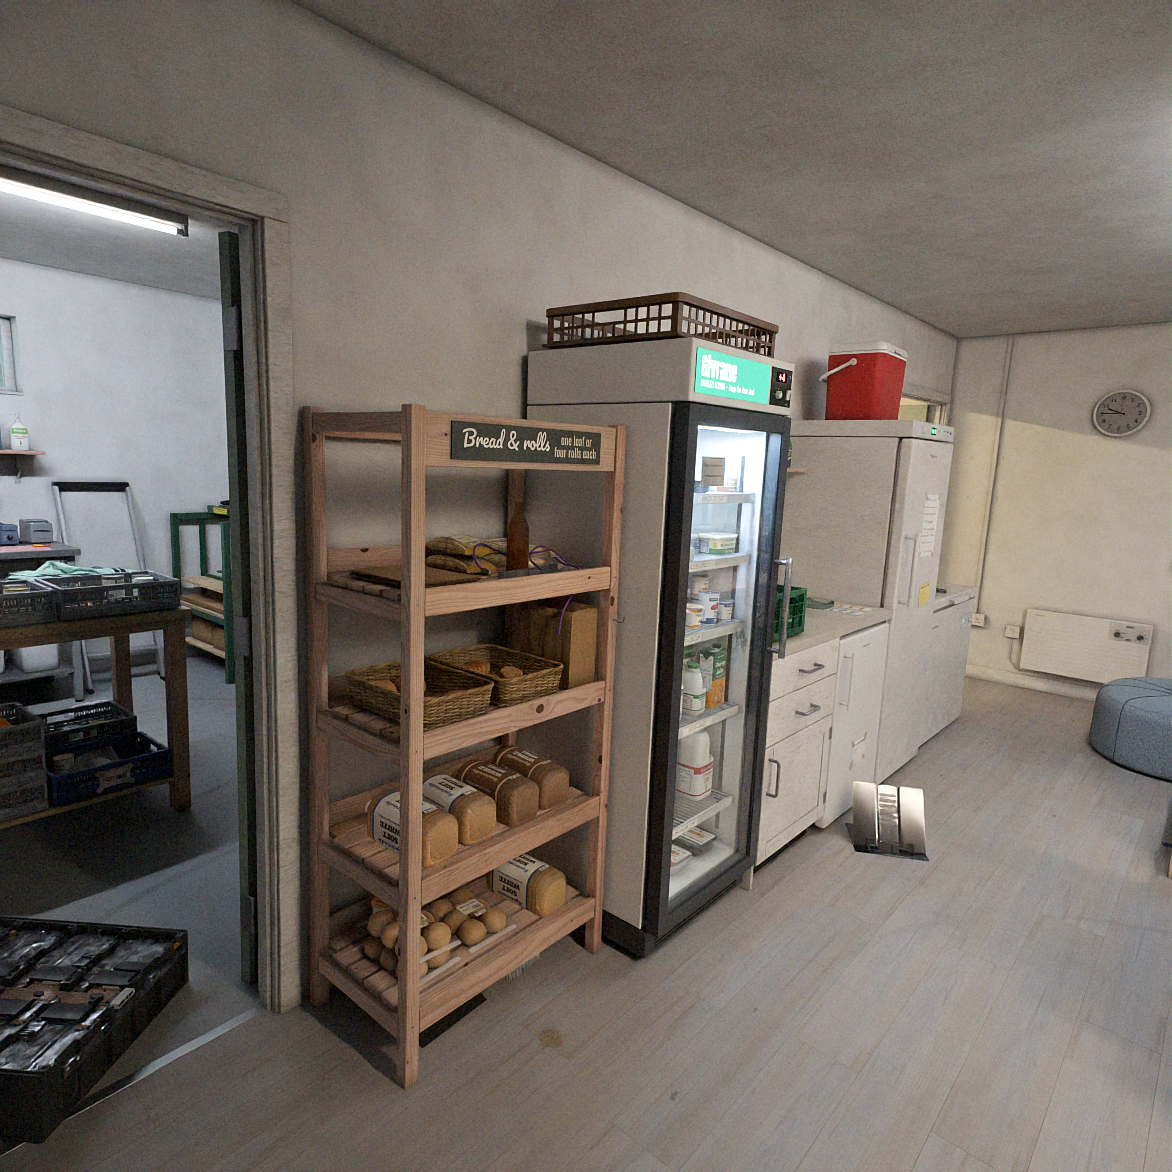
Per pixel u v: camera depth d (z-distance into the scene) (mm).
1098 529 5245
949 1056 2047
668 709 2175
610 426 2145
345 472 2022
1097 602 5286
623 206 2710
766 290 3531
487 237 2274
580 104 2189
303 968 2136
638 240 2797
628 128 2330
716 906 2667
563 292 2543
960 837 3260
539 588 1976
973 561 5764
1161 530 5029
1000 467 5591
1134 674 5110
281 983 2073
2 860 2809
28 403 4638
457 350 2245
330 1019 2078
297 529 1941
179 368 5230
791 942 2487
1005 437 5553
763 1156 1728
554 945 2418
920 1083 1953
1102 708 4295
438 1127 1764
